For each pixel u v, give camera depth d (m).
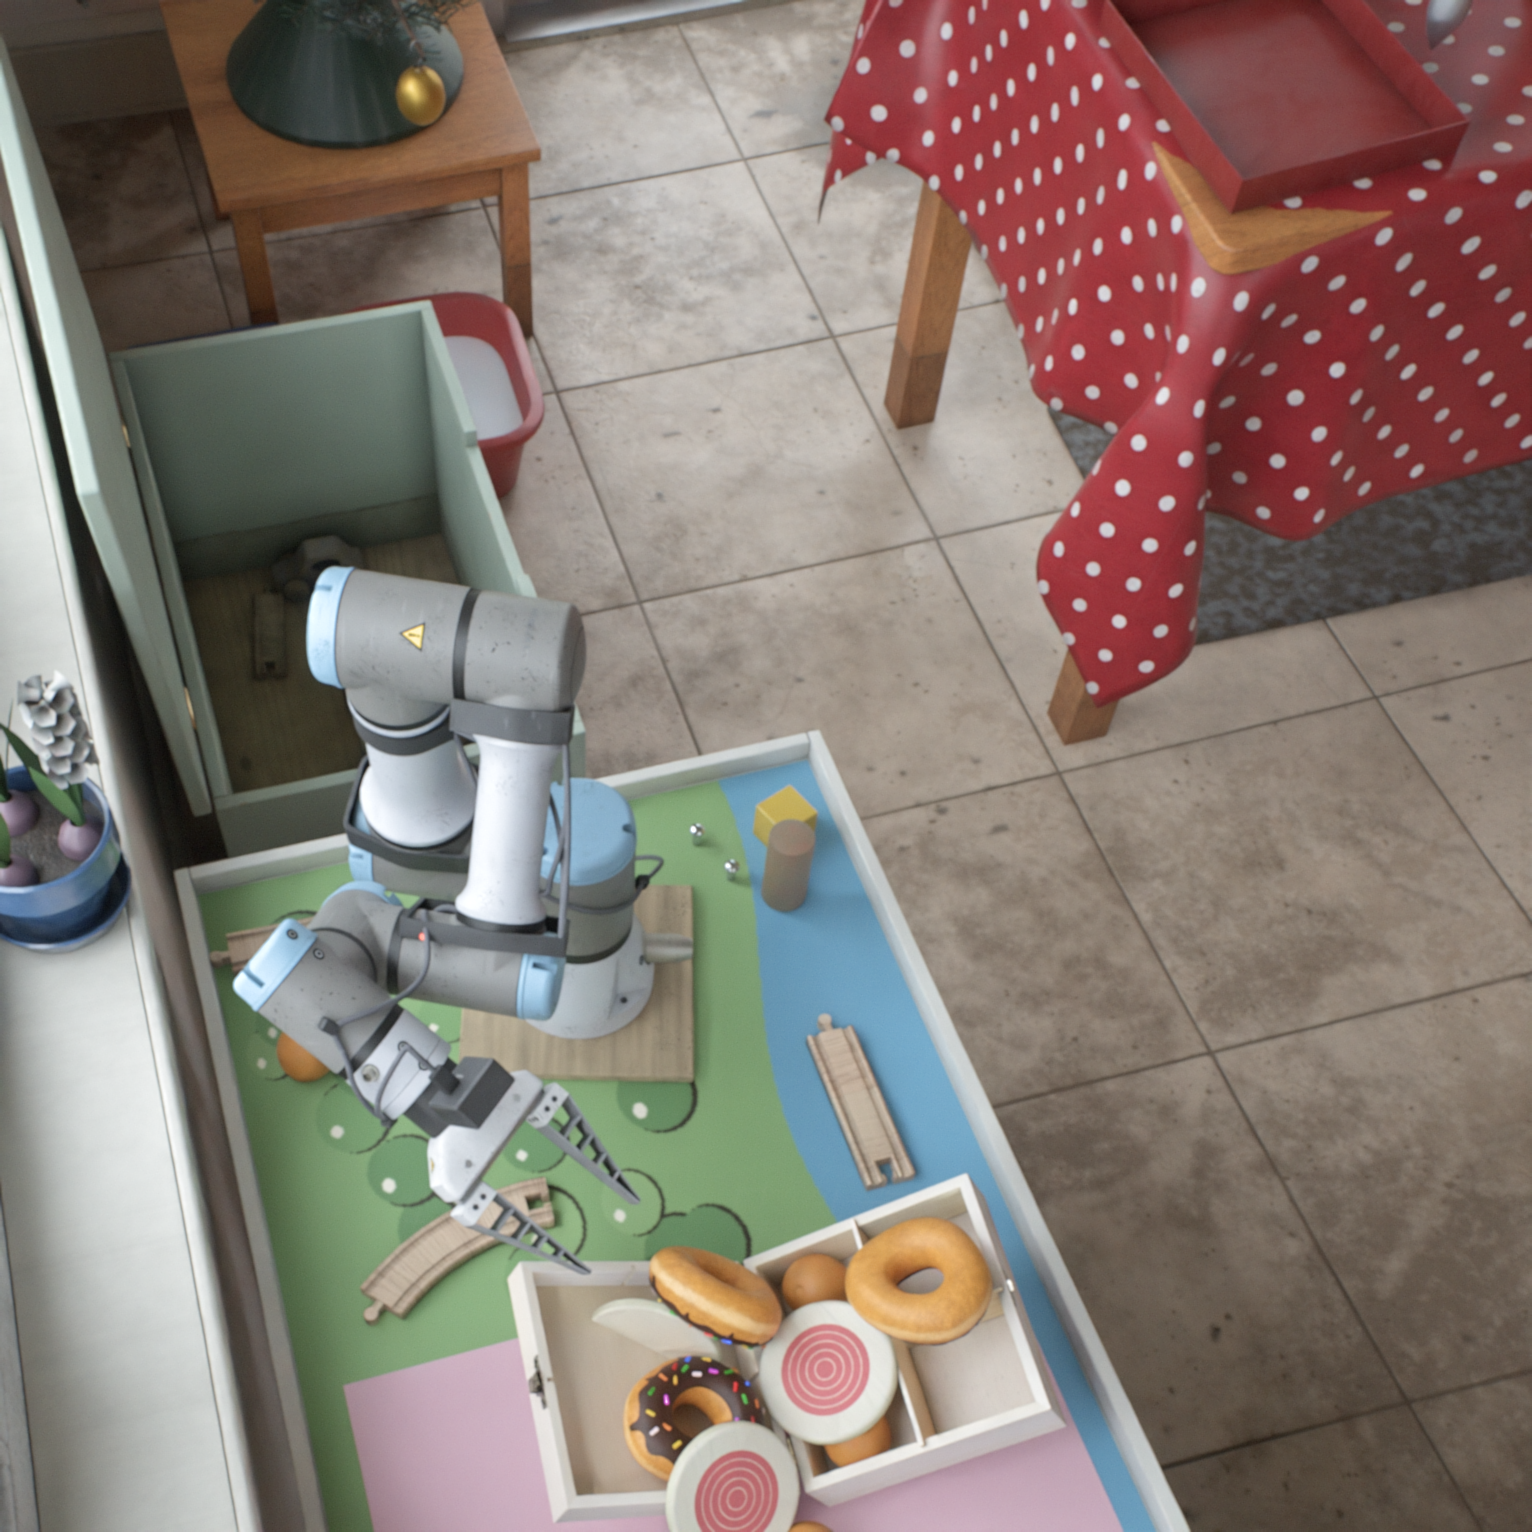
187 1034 1.703
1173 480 1.929
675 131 3.139
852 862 1.613
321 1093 1.486
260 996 1.171
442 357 2.235
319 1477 1.319
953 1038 1.492
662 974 1.536
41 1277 1.215
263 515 2.467
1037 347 2.122
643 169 3.087
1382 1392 1.975
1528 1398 1.975
